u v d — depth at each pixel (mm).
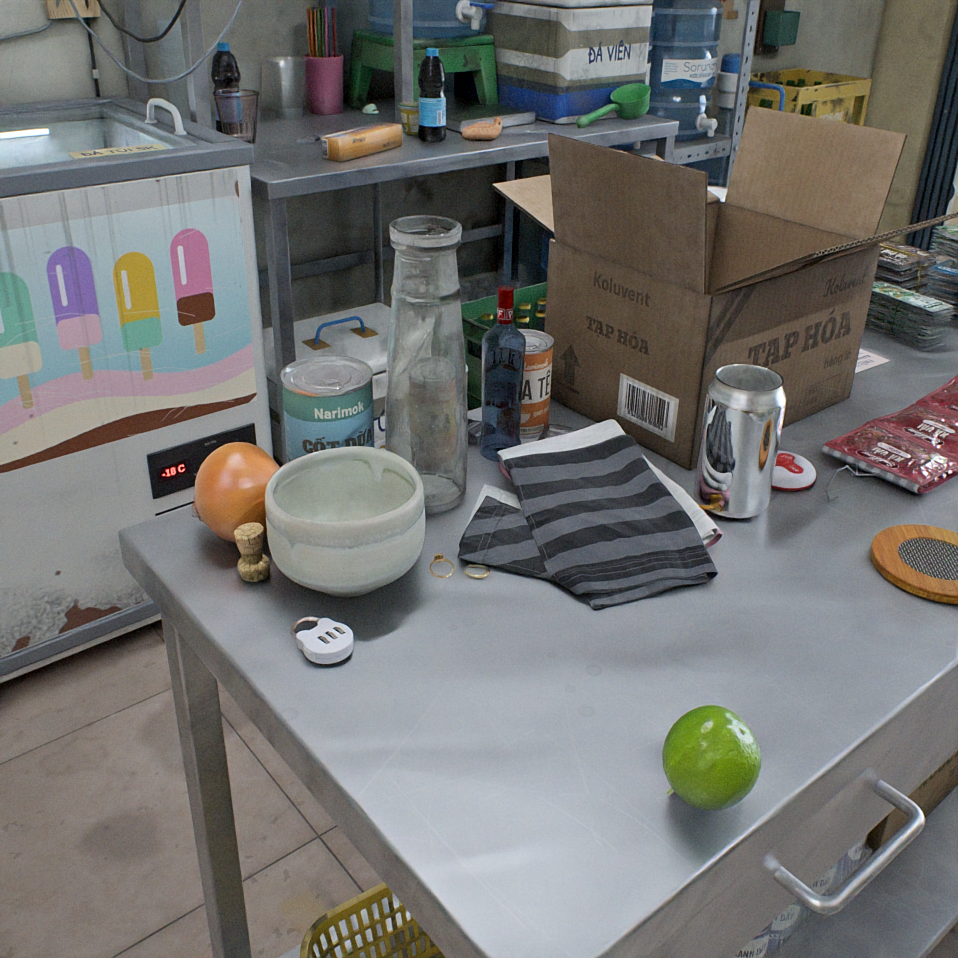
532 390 953
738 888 612
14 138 1890
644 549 773
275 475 738
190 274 1664
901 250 1341
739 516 844
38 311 1526
